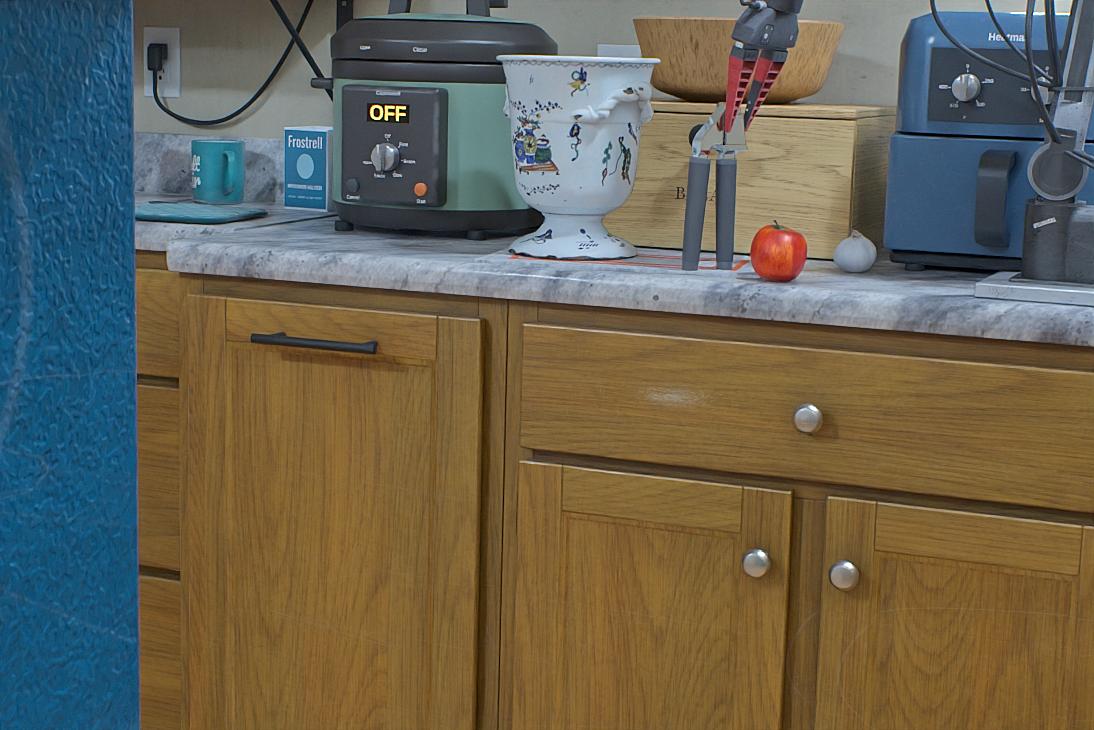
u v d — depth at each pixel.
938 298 1.965
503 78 2.407
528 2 2.760
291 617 2.333
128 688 0.349
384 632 2.285
